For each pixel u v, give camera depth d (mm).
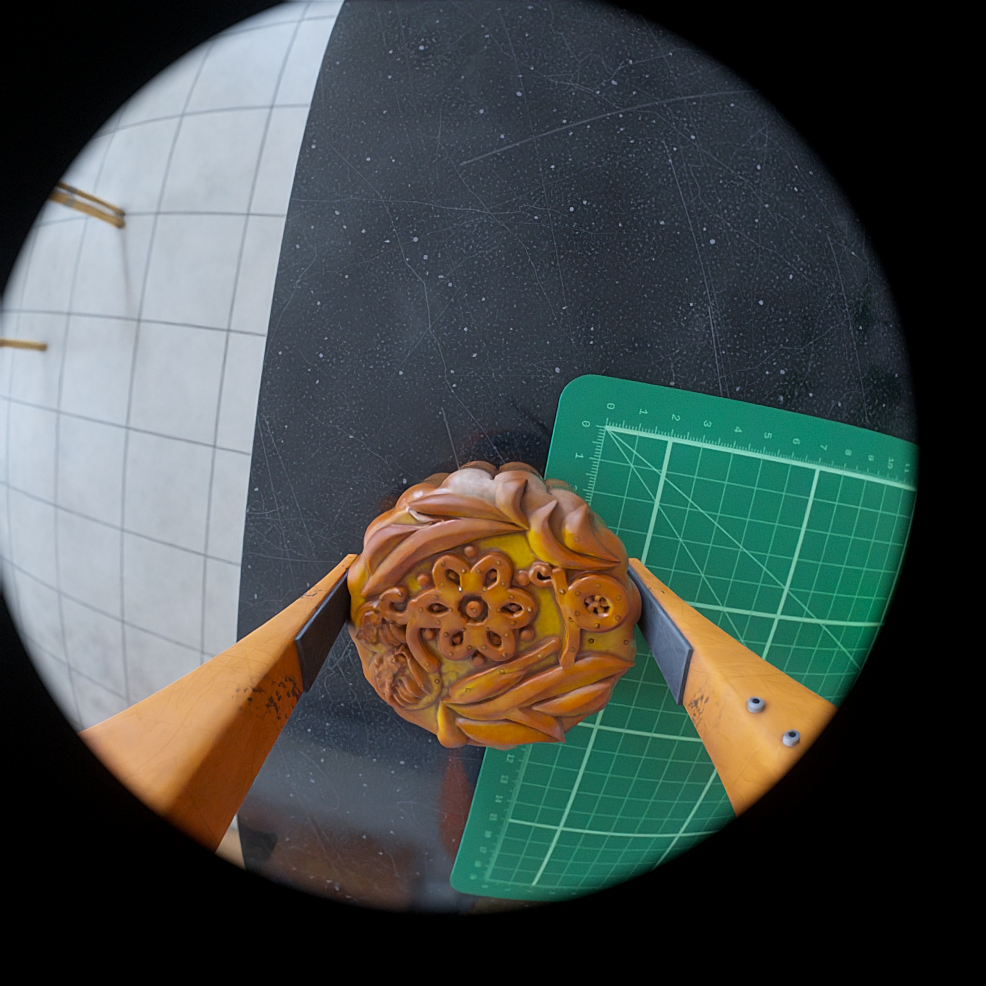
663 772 128
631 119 116
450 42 121
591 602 95
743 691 62
